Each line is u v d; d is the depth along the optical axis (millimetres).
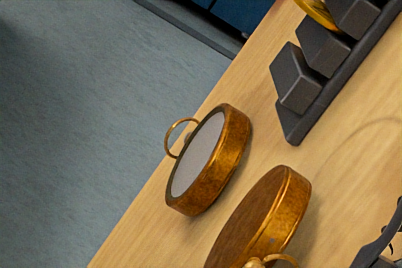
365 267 272
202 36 1430
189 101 1203
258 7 1499
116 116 1040
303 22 377
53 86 1002
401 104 322
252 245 321
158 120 1100
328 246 320
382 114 330
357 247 305
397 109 323
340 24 350
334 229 322
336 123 355
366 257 272
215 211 410
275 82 373
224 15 1496
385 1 352
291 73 364
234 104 448
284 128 374
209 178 402
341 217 322
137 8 1353
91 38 1165
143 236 469
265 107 416
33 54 1032
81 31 1163
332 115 361
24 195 811
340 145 345
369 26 352
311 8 352
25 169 844
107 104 1049
